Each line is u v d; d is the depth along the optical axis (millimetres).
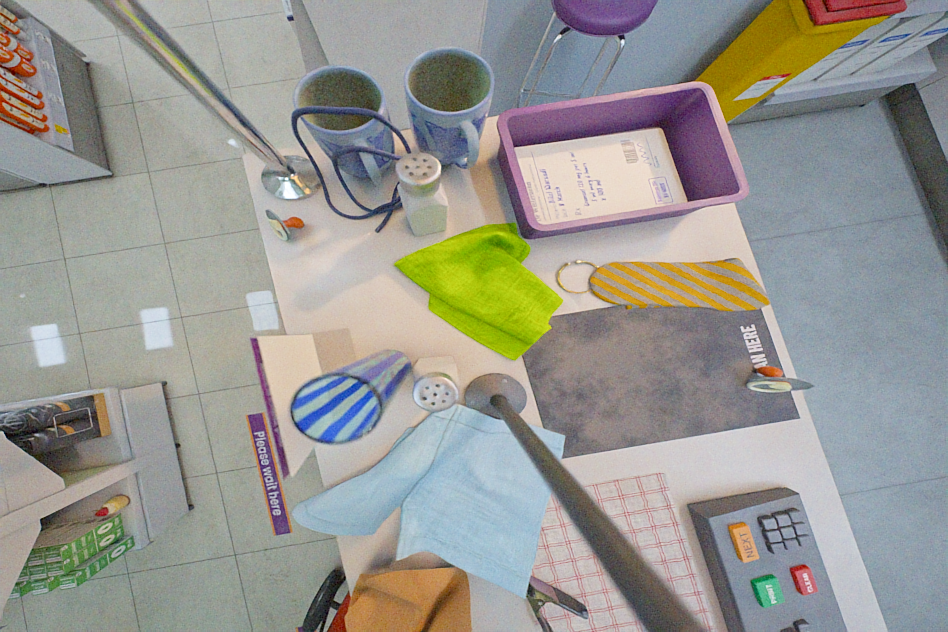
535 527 251
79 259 1197
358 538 254
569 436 259
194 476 1142
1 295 1185
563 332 265
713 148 240
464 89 225
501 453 256
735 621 237
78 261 1196
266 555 1123
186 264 1197
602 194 267
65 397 974
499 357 265
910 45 956
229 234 1207
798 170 1237
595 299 269
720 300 261
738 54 924
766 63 871
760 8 887
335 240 272
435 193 200
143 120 1238
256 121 1240
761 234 1217
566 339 264
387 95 987
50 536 871
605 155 269
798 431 262
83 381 1164
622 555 76
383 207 262
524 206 228
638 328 265
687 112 252
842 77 1064
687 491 258
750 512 241
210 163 1226
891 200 1230
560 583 251
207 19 1270
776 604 231
